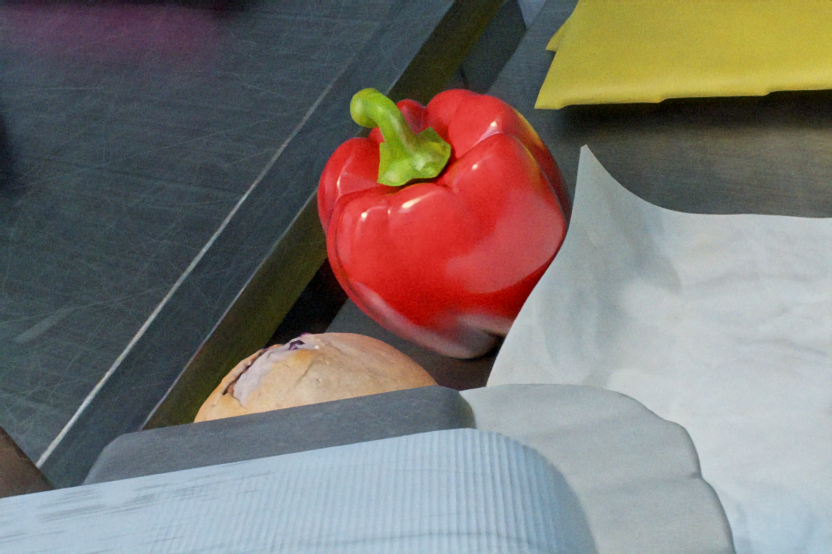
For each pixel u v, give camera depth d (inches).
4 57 26.60
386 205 15.62
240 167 21.36
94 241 21.15
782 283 16.71
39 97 25.01
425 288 16.02
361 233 15.67
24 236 21.85
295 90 22.48
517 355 16.21
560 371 16.39
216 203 20.87
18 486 15.88
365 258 15.79
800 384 15.29
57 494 2.57
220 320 18.85
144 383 18.38
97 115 23.89
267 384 14.24
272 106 22.34
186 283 19.67
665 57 20.04
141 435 3.50
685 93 19.73
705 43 20.01
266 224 20.09
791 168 18.60
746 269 16.98
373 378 14.50
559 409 9.06
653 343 16.81
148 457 3.34
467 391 9.66
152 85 24.05
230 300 19.08
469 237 15.53
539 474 2.41
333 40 23.24
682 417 15.69
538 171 15.58
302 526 2.23
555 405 9.11
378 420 3.30
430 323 16.58
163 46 24.94
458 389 17.56
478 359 17.84
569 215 17.40
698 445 15.26
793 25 19.63
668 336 16.78
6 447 15.61
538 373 16.29
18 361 19.58
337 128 21.31
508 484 2.31
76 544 2.32
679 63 19.86
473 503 2.22
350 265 16.01
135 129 23.16
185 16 25.51
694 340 16.45
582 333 16.64
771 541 13.82
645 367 16.60
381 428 3.25
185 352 18.58
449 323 16.66
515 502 2.25
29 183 22.96
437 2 23.08
